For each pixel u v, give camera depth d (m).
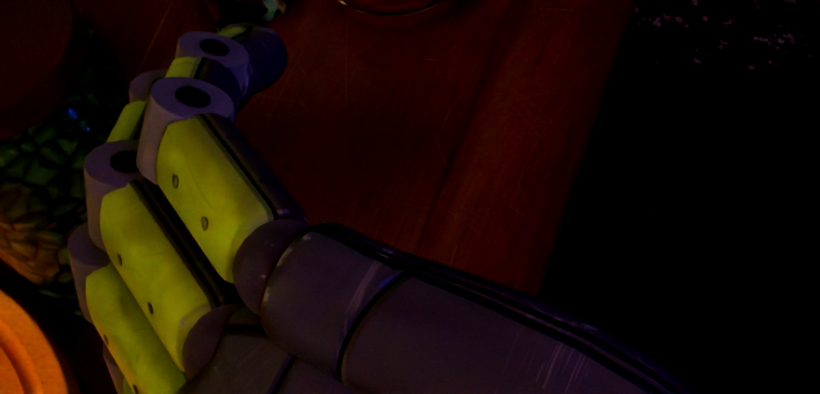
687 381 1.281
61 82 0.438
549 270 1.160
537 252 0.541
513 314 0.165
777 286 1.053
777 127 0.862
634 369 0.163
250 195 0.179
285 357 0.175
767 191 0.934
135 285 0.201
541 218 0.545
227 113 0.195
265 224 0.176
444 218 0.542
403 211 0.568
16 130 0.436
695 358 1.227
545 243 0.547
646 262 1.088
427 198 0.570
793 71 0.805
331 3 0.632
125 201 0.205
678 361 1.245
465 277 0.170
